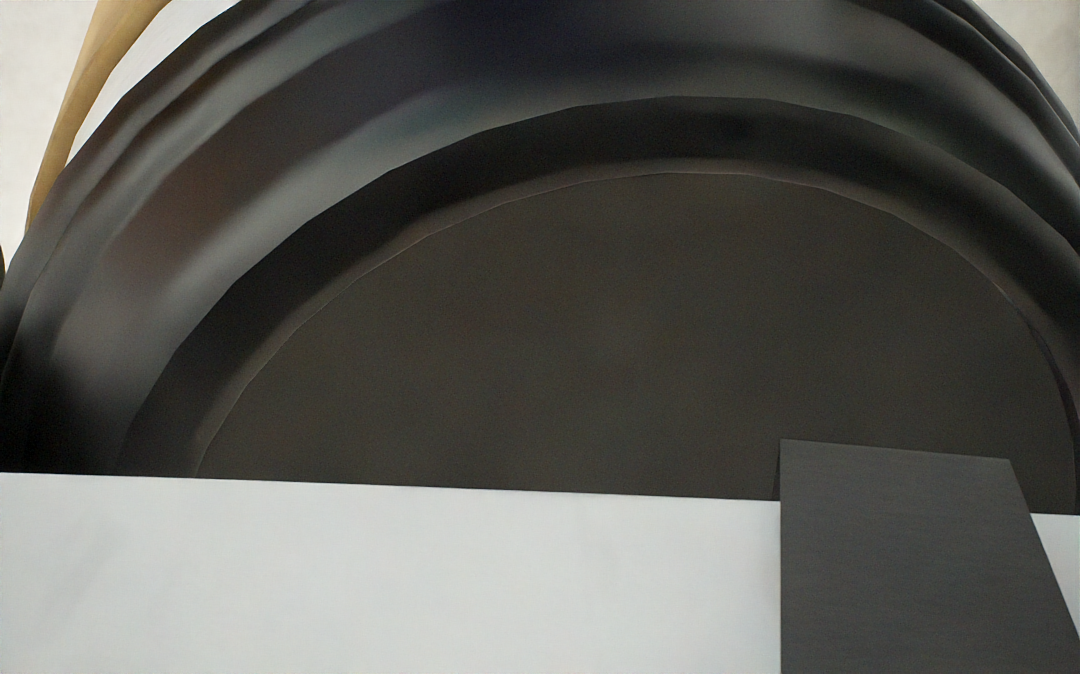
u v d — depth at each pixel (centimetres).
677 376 9.2
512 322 8.9
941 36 9.4
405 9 8.8
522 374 9.1
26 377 9.3
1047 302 9.1
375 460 9.2
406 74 8.5
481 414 9.2
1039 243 8.9
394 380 9.0
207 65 9.0
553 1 8.7
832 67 8.5
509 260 8.8
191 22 10.1
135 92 9.2
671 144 8.4
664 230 8.8
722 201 8.8
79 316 9.0
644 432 9.4
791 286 9.1
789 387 9.4
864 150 8.6
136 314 8.6
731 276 9.0
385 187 8.3
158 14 11.1
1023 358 9.5
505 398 9.1
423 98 8.3
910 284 9.2
